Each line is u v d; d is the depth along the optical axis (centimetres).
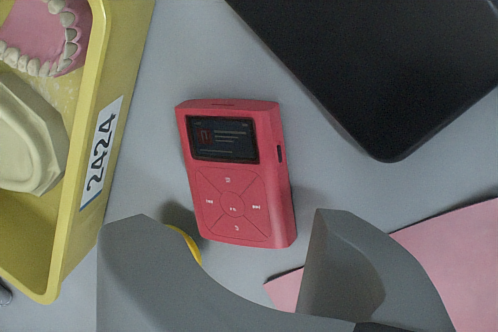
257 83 28.8
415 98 24.4
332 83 25.7
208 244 34.4
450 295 28.5
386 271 19.6
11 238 37.1
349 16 24.2
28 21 32.3
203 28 28.9
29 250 36.9
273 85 28.5
